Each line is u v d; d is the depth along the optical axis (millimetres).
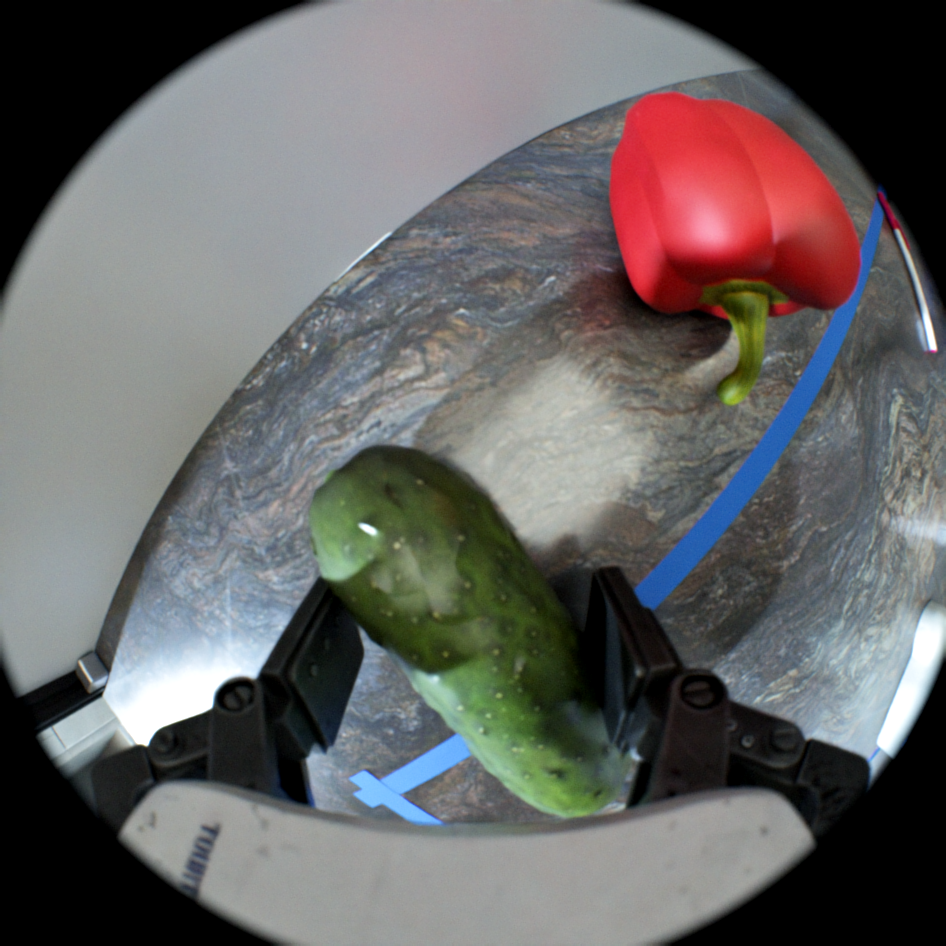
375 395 122
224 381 114
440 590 74
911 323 107
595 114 115
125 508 107
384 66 50
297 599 125
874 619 114
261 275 91
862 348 111
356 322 121
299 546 124
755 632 118
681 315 117
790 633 117
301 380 123
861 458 113
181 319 77
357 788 126
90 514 88
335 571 79
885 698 113
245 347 111
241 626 126
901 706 99
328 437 123
